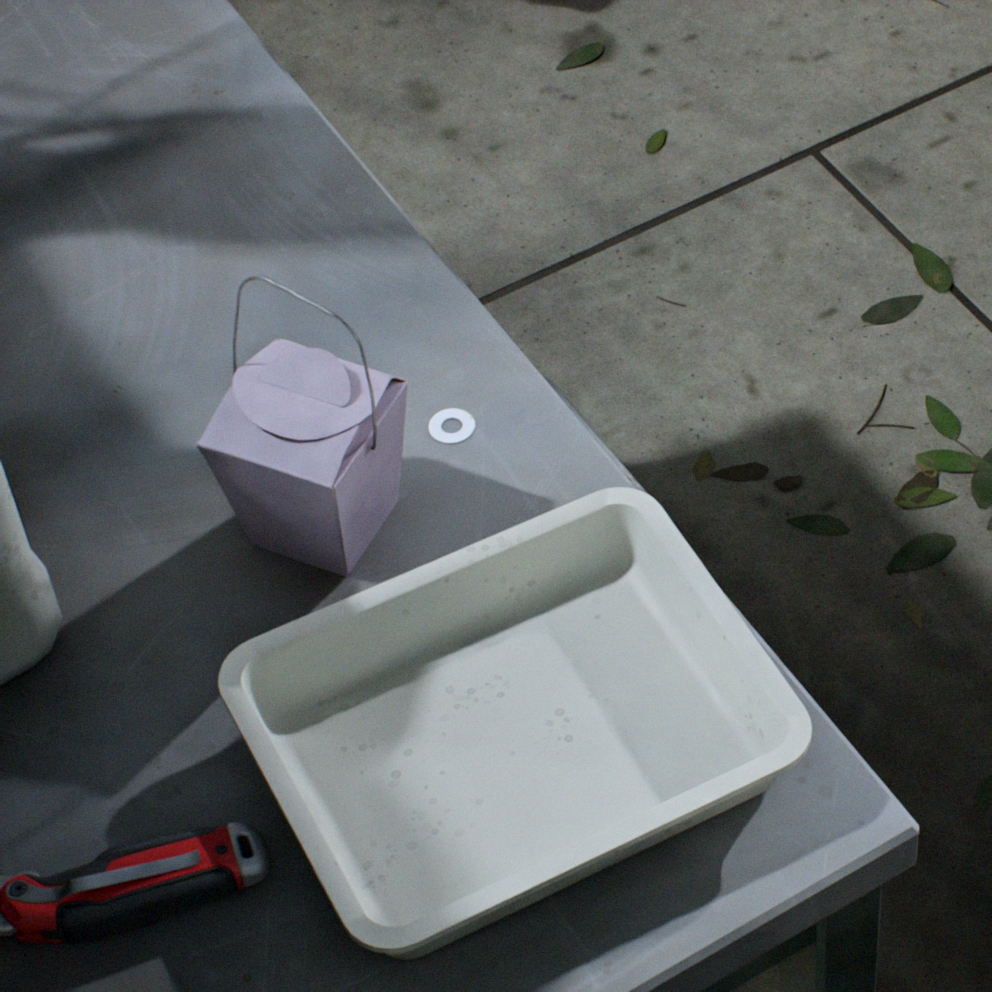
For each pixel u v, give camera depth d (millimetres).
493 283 2514
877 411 2401
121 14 1463
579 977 1057
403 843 1095
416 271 1326
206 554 1204
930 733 2162
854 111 2676
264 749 1085
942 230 2559
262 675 1125
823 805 1111
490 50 2744
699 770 1118
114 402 1268
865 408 2403
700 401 2410
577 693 1146
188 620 1179
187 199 1363
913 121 2666
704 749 1125
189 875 1066
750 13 2782
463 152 2639
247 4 2797
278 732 1131
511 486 1230
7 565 1109
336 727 1134
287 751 1124
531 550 1164
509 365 1282
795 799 1113
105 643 1170
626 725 1134
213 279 1323
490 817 1103
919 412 2400
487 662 1157
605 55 2737
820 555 2288
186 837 1079
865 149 2638
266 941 1068
